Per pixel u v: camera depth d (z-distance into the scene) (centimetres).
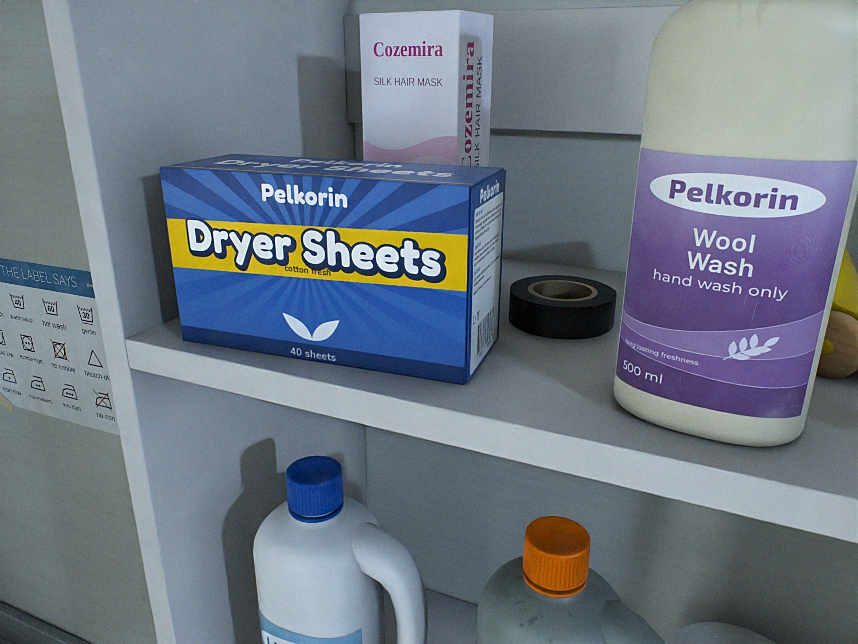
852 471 26.0
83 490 92.4
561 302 38.6
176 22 38.3
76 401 86.2
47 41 68.9
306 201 32.5
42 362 86.6
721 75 23.6
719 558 56.0
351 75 54.4
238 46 43.1
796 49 22.2
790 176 23.6
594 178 50.4
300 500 41.9
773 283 24.9
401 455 66.8
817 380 33.6
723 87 23.7
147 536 43.6
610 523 59.3
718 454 27.1
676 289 26.7
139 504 42.9
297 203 32.7
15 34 70.5
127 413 40.4
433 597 69.6
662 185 26.1
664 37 24.8
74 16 32.7
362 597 43.1
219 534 48.9
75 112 34.3
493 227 34.0
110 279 37.2
